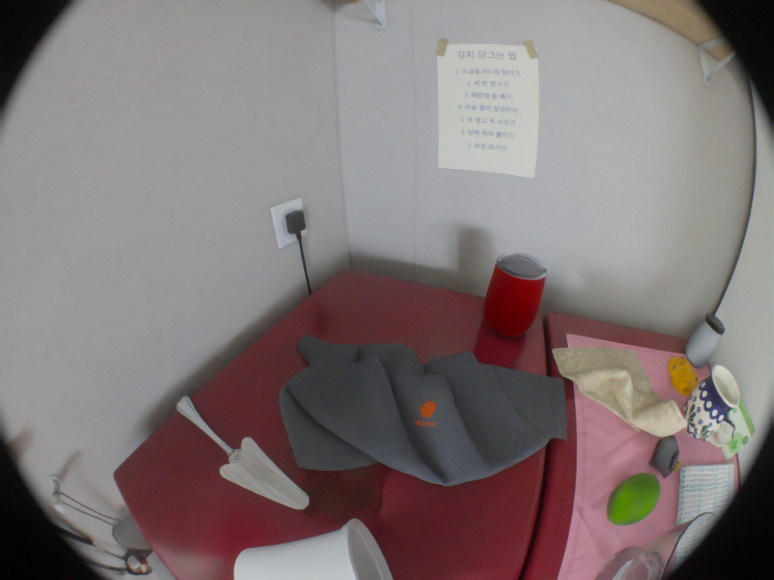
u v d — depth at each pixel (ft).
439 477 0.583
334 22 1.256
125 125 0.488
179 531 0.302
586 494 0.409
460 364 1.004
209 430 0.666
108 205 0.531
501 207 1.509
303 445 0.683
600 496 0.376
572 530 0.316
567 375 0.847
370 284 1.675
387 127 1.580
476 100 1.240
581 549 0.237
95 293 0.523
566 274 1.480
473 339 1.171
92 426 0.410
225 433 0.714
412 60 1.256
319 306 1.470
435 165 1.577
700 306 0.870
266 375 0.998
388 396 0.842
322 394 0.832
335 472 0.636
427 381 0.889
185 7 0.404
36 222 0.223
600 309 1.436
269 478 0.557
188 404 0.764
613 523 0.232
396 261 2.099
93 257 0.504
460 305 1.426
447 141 1.457
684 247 0.871
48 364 0.267
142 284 0.736
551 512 0.410
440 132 1.446
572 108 0.984
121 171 0.546
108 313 0.583
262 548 0.291
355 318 1.362
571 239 1.363
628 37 0.480
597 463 0.491
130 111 0.481
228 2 0.568
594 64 0.749
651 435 0.463
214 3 0.511
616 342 0.983
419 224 1.845
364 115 1.600
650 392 0.620
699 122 0.431
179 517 0.351
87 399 0.426
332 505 0.529
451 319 1.319
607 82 0.766
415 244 1.942
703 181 0.595
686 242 0.849
